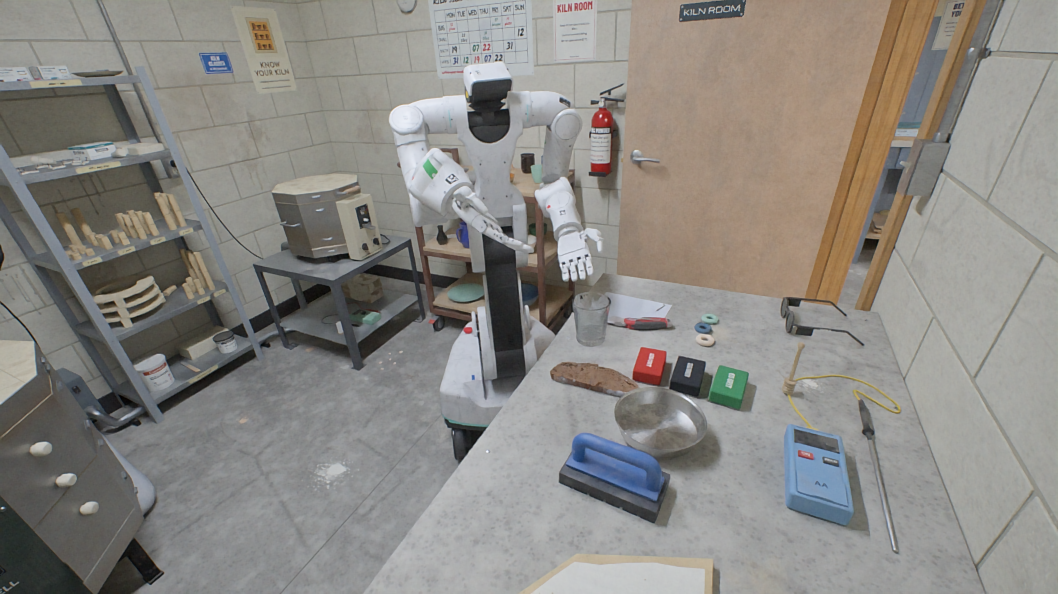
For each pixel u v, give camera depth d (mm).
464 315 2584
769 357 936
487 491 682
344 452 1913
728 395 802
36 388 1142
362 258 2329
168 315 2098
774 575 552
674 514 632
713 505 641
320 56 2810
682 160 2029
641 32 1870
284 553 1525
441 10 2338
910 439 727
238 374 2453
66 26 1853
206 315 2558
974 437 605
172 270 2362
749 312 1098
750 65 1760
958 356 689
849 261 1968
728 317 1083
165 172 2257
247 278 2737
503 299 1575
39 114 1828
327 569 1468
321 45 2768
